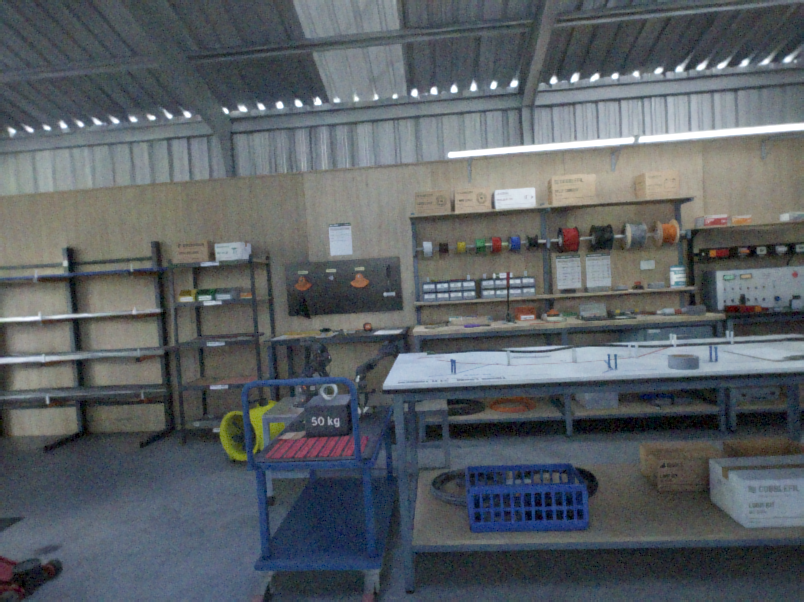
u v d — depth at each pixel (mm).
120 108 4943
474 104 4859
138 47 4146
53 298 5001
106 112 5014
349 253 4751
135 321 4946
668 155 4491
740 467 2196
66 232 4961
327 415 2421
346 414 2415
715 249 4240
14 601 2174
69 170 5211
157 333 4934
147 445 4496
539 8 3805
